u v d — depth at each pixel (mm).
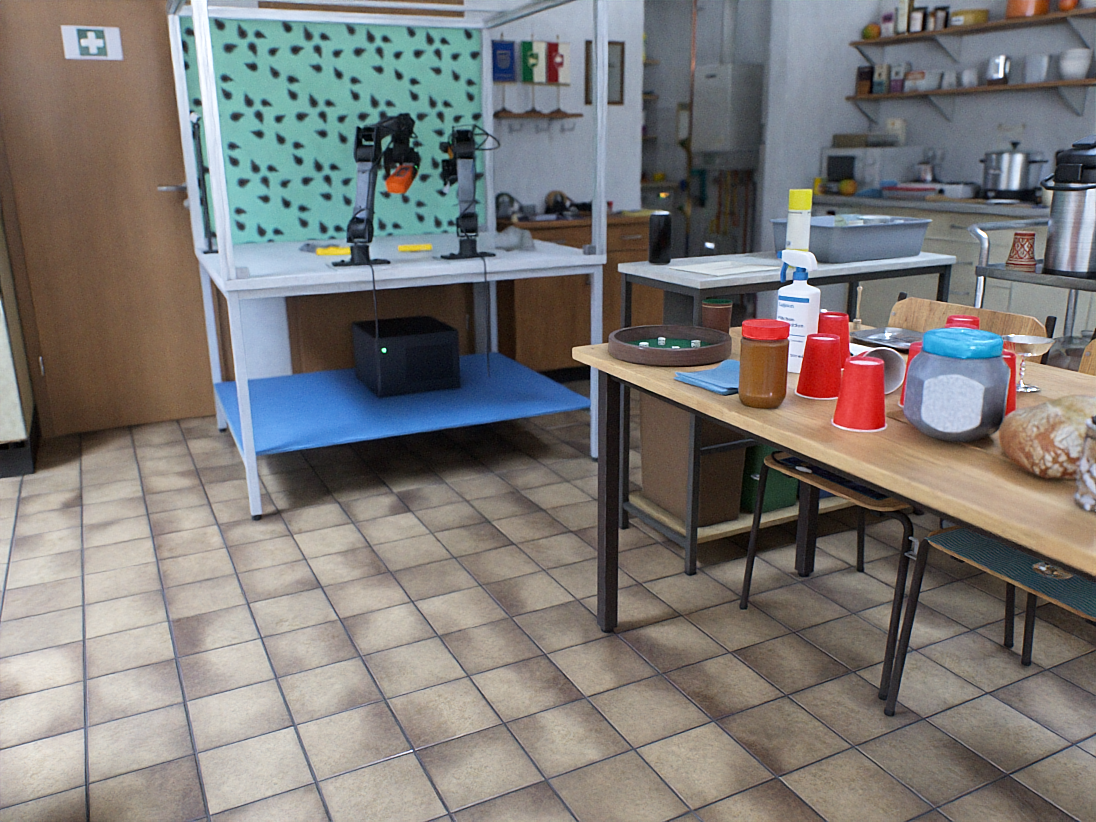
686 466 2623
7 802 1729
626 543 2815
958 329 1454
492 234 4141
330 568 2675
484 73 4070
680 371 1899
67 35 3604
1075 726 1909
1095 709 1965
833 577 2577
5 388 3326
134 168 3827
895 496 1373
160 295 3994
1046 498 1201
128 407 4048
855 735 1890
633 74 4809
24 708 2021
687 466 2618
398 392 3666
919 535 2844
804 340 1844
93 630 2346
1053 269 2426
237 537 2898
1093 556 1039
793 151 5411
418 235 4142
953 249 4535
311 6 3984
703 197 7111
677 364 1930
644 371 1903
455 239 3939
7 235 3694
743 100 6362
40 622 2389
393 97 3968
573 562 2693
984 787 1733
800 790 1731
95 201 3792
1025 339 1748
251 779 1783
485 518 3024
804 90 5338
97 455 3700
